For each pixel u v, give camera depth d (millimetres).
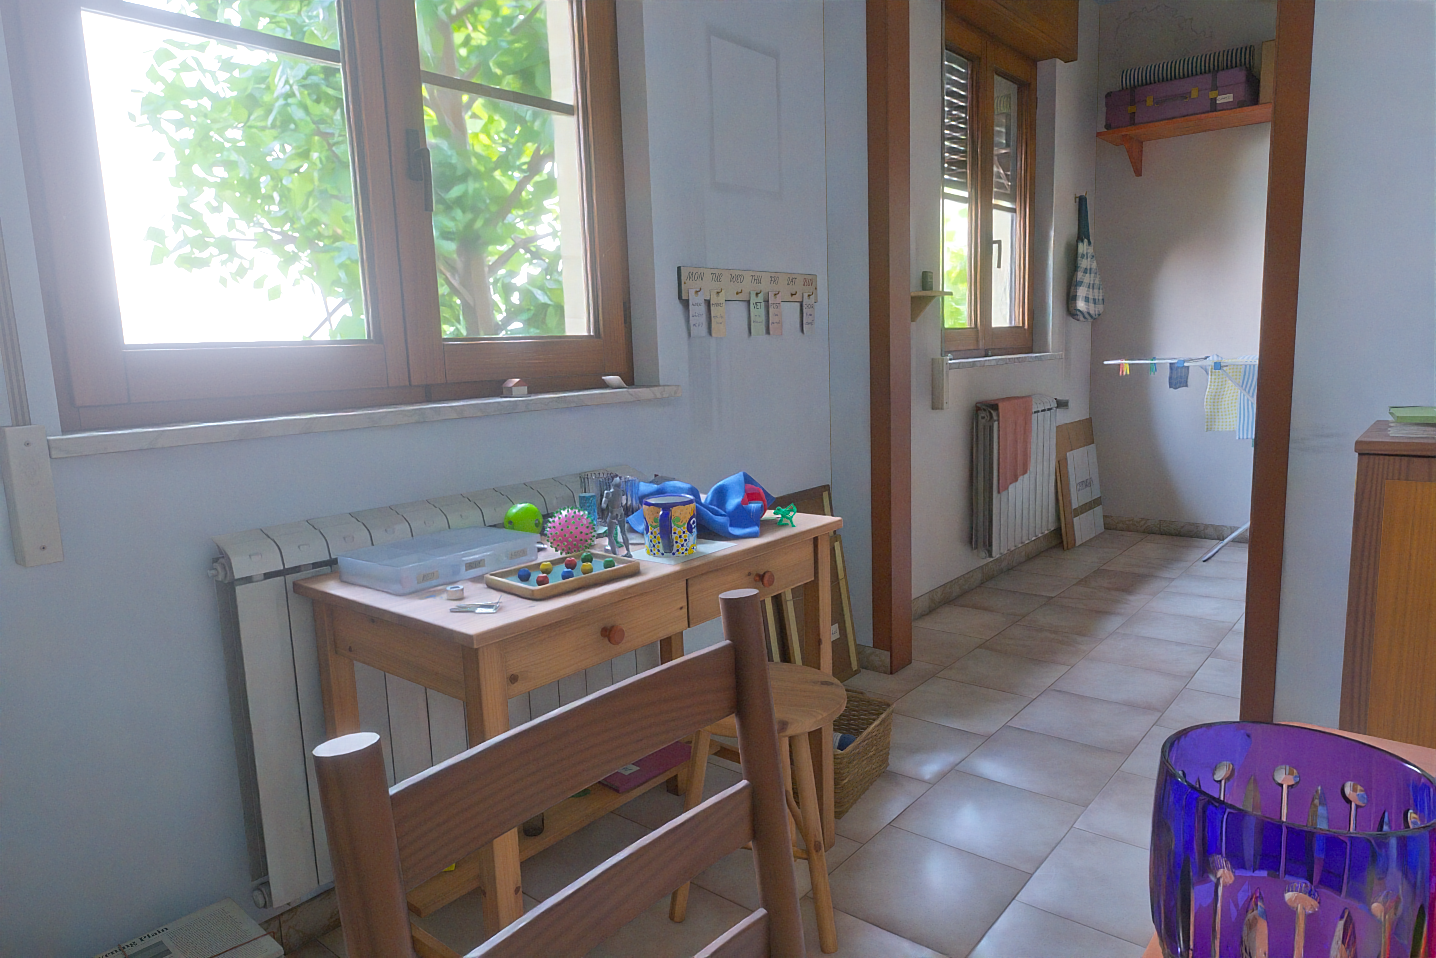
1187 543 4598
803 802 1589
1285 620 2213
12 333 1270
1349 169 2012
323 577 1508
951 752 2383
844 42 2751
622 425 2247
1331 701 2175
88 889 1423
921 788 2199
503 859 1266
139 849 1475
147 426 1478
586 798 1844
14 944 1353
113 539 1416
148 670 1467
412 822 500
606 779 1892
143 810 1475
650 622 1479
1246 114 4095
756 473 2684
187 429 1441
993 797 2144
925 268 3405
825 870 1594
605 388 2274
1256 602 2242
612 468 2166
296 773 1544
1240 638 3173
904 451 2903
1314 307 2089
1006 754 2361
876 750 2213
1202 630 3271
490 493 1878
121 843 1454
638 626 1458
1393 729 1723
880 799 2154
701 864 690
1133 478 4868
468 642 1187
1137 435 4825
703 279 2418
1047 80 4297
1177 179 4539
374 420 1685
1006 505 3849
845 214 2829
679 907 1693
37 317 1322
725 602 719
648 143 2252
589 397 2091
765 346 2675
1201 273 4528
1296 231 2085
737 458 2609
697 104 2377
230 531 1550
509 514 1716
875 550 2920
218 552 1537
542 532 1783
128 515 1430
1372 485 1692
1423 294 1961
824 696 1625
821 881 1588
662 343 2337
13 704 1332
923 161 3336
